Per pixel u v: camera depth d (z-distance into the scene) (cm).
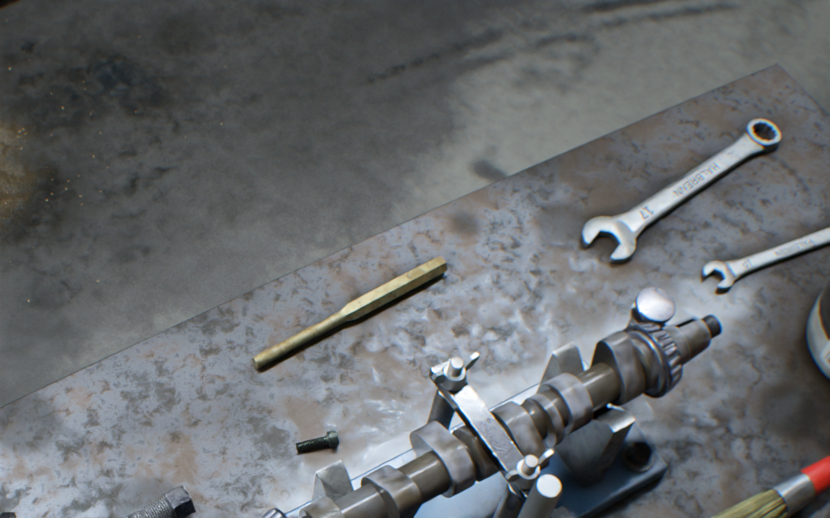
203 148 206.0
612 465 75.9
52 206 200.7
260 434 78.3
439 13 221.1
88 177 203.3
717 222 86.0
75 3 222.3
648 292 76.5
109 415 78.9
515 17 220.9
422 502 67.7
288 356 80.8
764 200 87.0
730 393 79.6
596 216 86.0
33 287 193.6
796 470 77.1
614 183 87.4
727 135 89.8
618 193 87.0
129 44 217.2
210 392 79.6
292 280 83.4
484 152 205.8
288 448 77.8
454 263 84.1
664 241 85.1
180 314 191.1
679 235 85.4
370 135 207.3
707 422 78.6
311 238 197.5
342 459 77.5
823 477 74.6
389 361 80.6
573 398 68.8
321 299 82.7
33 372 186.7
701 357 80.8
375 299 81.4
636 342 70.7
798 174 88.2
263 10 221.1
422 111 209.9
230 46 216.8
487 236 85.1
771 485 76.6
